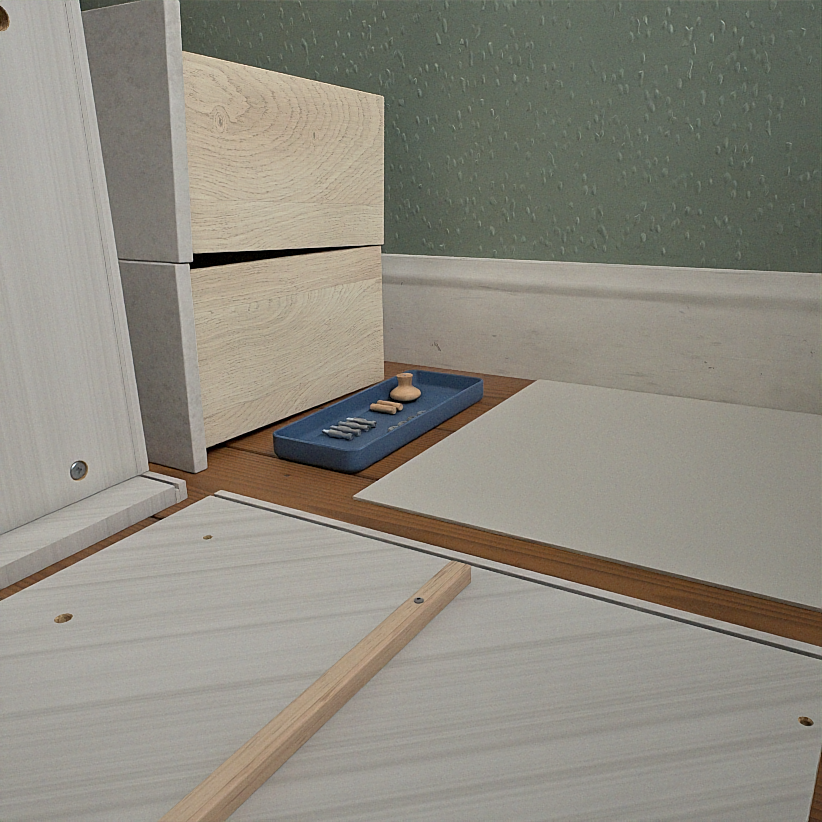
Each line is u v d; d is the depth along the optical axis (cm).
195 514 59.4
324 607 46.7
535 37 85.3
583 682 39.4
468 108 91.6
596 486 64.8
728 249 81.0
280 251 100.2
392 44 94.4
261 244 76.0
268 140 74.8
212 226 70.4
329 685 38.0
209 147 68.9
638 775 33.5
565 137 86.6
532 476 67.2
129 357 64.6
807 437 73.6
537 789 33.0
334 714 37.8
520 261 93.0
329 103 81.5
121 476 65.5
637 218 85.0
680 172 81.4
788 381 80.3
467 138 92.7
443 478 67.5
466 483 66.3
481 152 92.3
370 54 96.3
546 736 35.9
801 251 77.6
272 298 78.6
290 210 78.8
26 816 32.6
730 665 40.3
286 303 80.5
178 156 64.2
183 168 64.8
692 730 36.0
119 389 64.2
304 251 98.2
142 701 39.2
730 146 78.3
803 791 32.4
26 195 55.3
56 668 42.0
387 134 98.1
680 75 78.8
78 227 59.0
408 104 95.5
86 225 59.6
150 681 40.7
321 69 100.5
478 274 95.8
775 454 69.9
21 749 36.3
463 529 59.0
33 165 55.4
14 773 34.9
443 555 52.3
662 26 78.4
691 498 62.0
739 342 81.7
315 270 83.6
